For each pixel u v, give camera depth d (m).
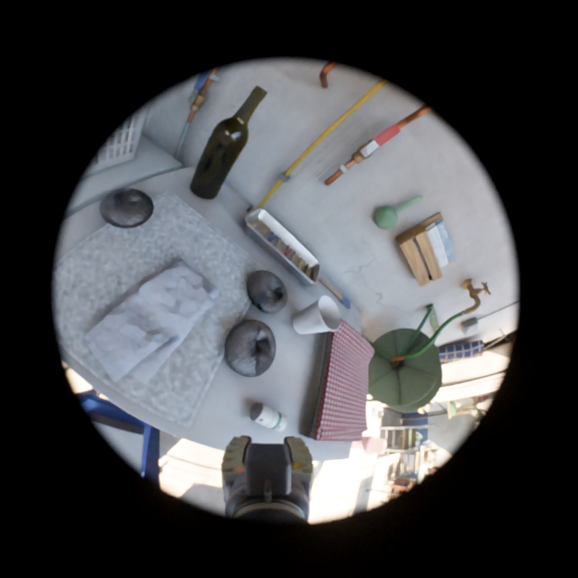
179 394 0.169
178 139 0.330
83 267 0.129
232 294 0.293
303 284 0.460
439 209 0.294
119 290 0.163
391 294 0.548
